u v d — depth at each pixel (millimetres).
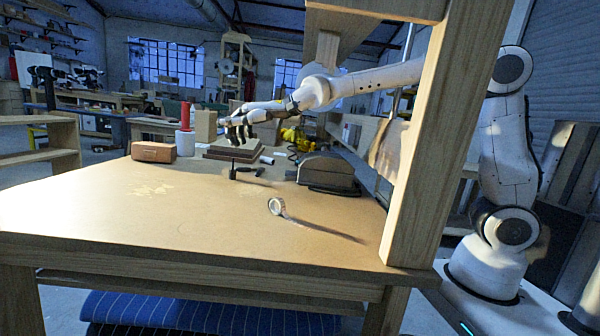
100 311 799
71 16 7116
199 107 4081
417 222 425
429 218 423
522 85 517
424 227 427
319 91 639
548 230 658
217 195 661
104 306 806
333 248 481
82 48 7595
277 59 8707
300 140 1471
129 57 8499
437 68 361
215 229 490
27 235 402
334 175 832
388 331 497
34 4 5857
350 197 793
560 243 632
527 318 547
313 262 428
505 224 558
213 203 608
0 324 496
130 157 899
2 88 5400
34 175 2853
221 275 490
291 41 8454
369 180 4741
